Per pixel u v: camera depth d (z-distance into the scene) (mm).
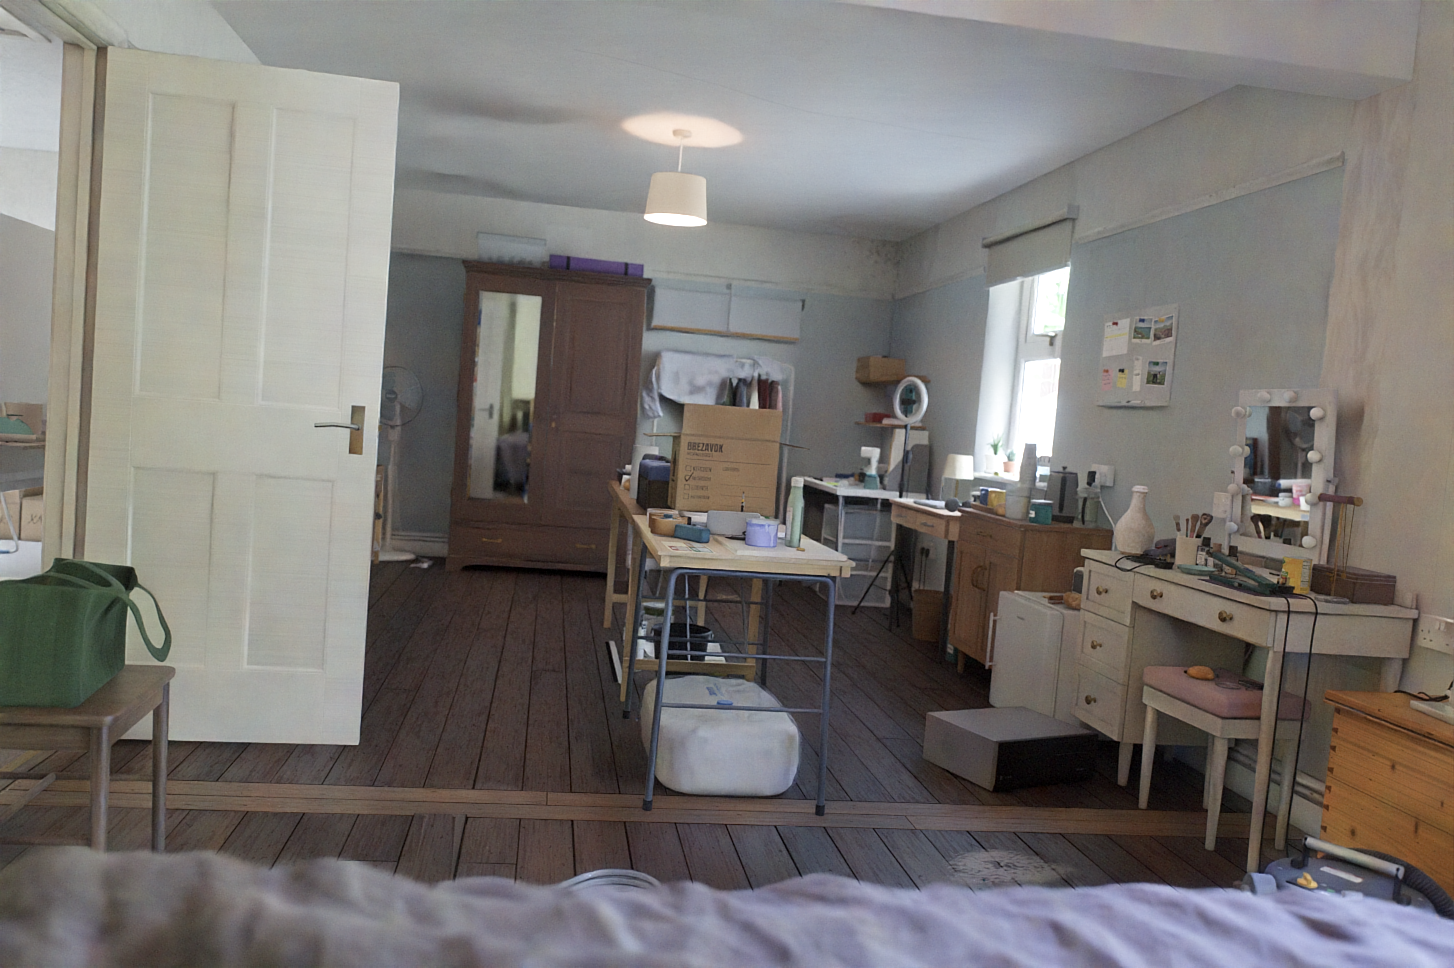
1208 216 4205
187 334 3320
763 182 6423
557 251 7724
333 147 3352
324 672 3452
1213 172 4193
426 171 6891
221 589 3381
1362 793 2680
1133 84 4175
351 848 2738
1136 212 4739
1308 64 3183
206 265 3315
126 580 2487
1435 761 2472
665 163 6136
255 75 3290
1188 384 4258
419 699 4116
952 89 4411
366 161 3361
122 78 3229
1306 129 3679
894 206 6809
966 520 5234
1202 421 4149
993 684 4554
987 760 3582
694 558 3122
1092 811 3463
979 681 5180
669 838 2968
